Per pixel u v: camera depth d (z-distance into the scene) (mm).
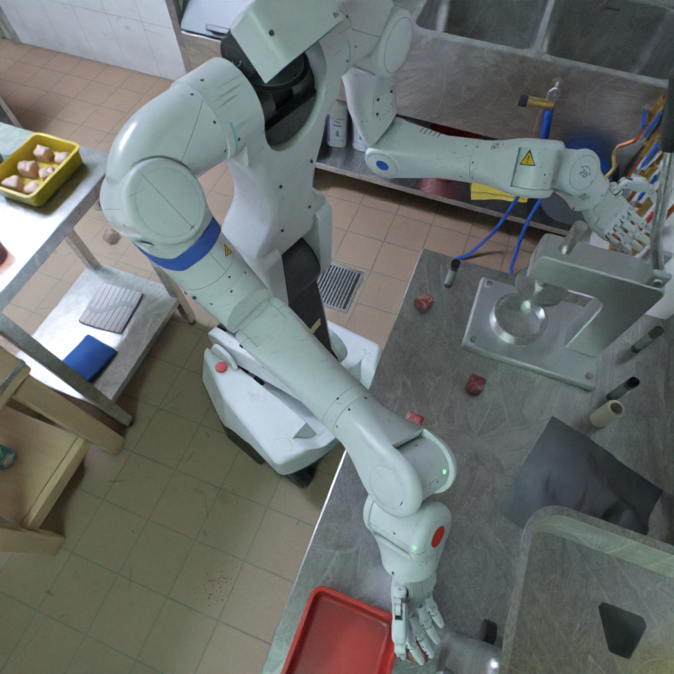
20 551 1434
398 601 605
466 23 1958
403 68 1714
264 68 509
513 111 1701
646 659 473
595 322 878
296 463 1468
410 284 1086
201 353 2004
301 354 643
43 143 1274
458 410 938
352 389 609
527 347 983
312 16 505
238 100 532
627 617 519
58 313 1820
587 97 1569
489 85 1653
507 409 940
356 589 784
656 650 477
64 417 1432
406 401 947
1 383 1150
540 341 990
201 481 1746
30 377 1251
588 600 498
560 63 1508
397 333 1023
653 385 967
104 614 1536
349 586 786
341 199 2442
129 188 477
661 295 763
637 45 1807
